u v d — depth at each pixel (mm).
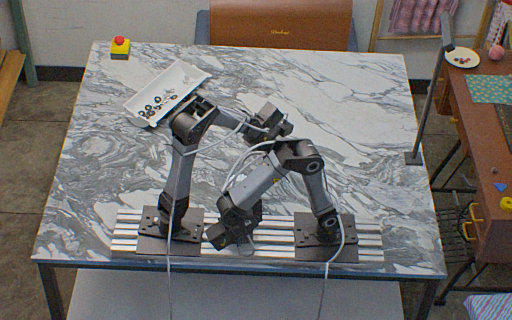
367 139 2650
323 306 2765
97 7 3662
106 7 3663
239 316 2718
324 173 2106
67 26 3740
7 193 3395
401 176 2527
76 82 3976
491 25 3498
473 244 2574
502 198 2444
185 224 2259
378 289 2831
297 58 2969
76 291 2762
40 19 3711
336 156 2581
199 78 2801
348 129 2683
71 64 3906
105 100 2734
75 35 3778
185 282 2813
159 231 2235
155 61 2912
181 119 2007
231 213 1989
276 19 3209
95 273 2823
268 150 2356
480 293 3121
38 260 2221
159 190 2430
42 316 2945
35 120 3750
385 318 2741
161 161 2524
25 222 3279
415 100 4001
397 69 2948
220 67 2904
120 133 2613
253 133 2221
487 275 3190
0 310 2955
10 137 3655
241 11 3177
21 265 3114
